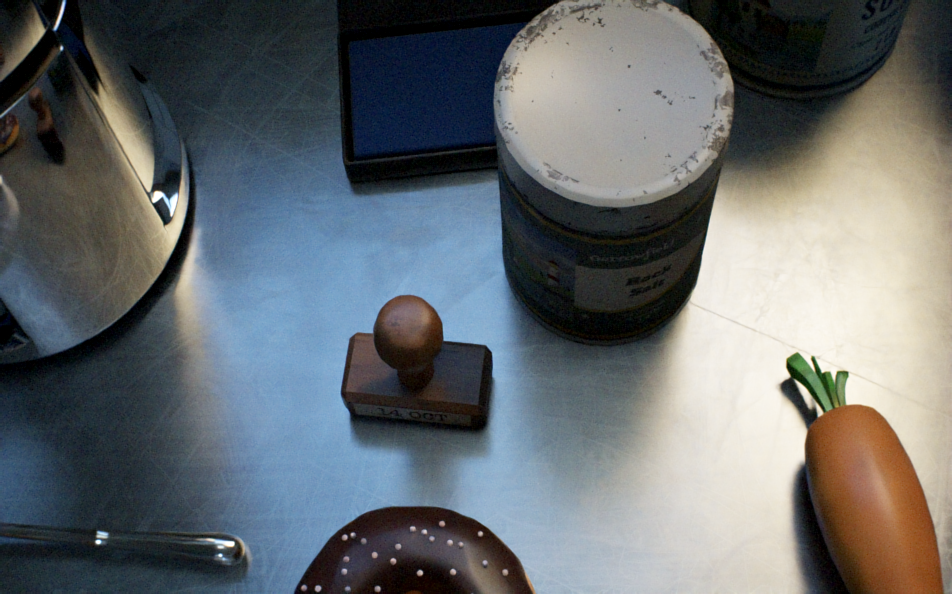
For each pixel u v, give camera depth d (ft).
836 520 1.631
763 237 1.928
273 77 2.090
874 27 1.904
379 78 2.024
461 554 1.615
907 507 1.601
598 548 1.745
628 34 1.633
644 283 1.718
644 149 1.562
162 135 1.968
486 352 1.796
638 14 1.645
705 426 1.810
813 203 1.948
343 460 1.815
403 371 1.680
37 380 1.888
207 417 1.851
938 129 1.991
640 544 1.745
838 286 1.889
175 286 1.941
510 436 1.817
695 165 1.547
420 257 1.942
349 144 2.010
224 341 1.900
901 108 2.009
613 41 1.629
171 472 1.820
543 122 1.584
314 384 1.865
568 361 1.860
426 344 1.650
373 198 1.988
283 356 1.885
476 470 1.799
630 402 1.830
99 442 1.843
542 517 1.767
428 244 1.950
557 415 1.827
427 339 1.648
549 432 1.817
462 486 1.791
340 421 1.839
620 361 1.857
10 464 1.836
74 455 1.837
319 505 1.789
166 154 1.953
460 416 1.775
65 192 1.654
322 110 2.059
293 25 2.131
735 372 1.841
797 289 1.890
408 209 1.977
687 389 1.834
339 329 1.899
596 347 1.867
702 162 1.548
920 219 1.928
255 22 2.138
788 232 1.929
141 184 1.817
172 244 1.928
